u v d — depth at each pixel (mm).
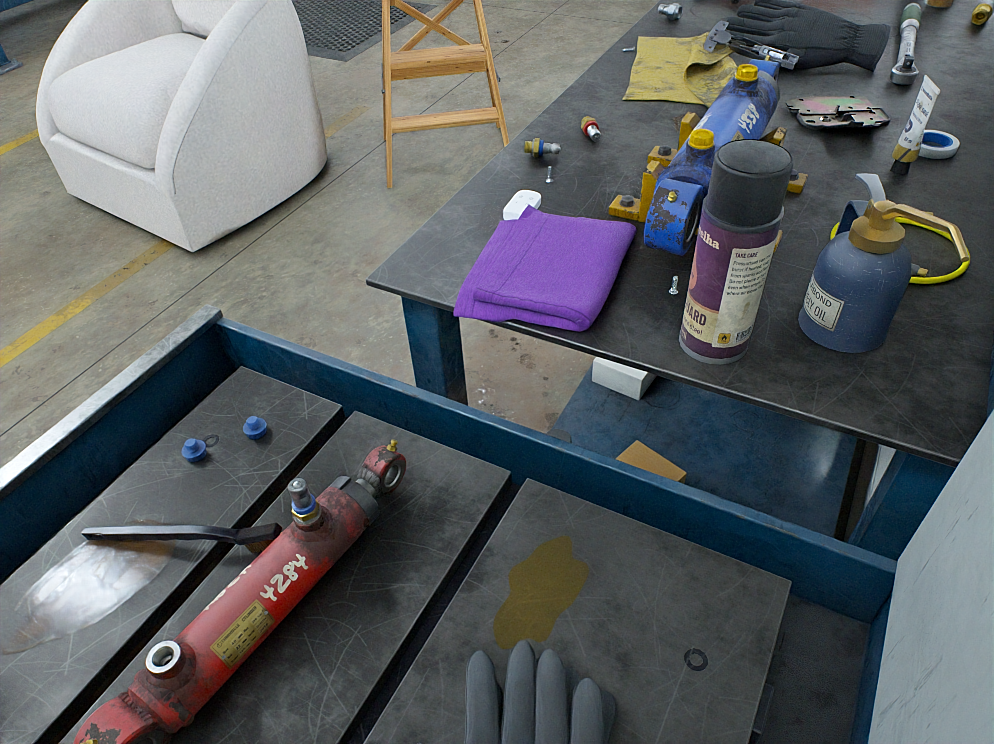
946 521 486
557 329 741
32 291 2381
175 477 703
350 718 532
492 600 594
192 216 2377
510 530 641
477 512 657
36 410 1980
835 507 1396
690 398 1619
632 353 710
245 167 2447
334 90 3430
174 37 2609
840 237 670
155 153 2299
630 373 1593
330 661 564
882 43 1130
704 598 586
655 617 576
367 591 605
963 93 1079
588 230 832
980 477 444
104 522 669
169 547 646
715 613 576
